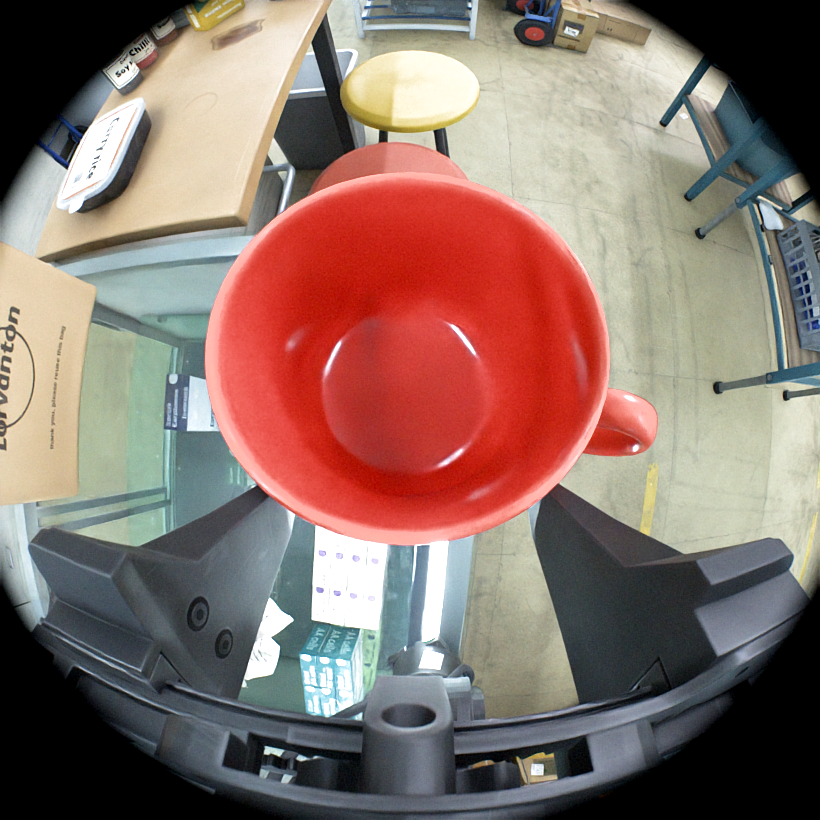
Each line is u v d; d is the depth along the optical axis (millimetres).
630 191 1281
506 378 172
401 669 277
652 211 1272
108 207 371
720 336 1220
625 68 1355
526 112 1326
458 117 680
